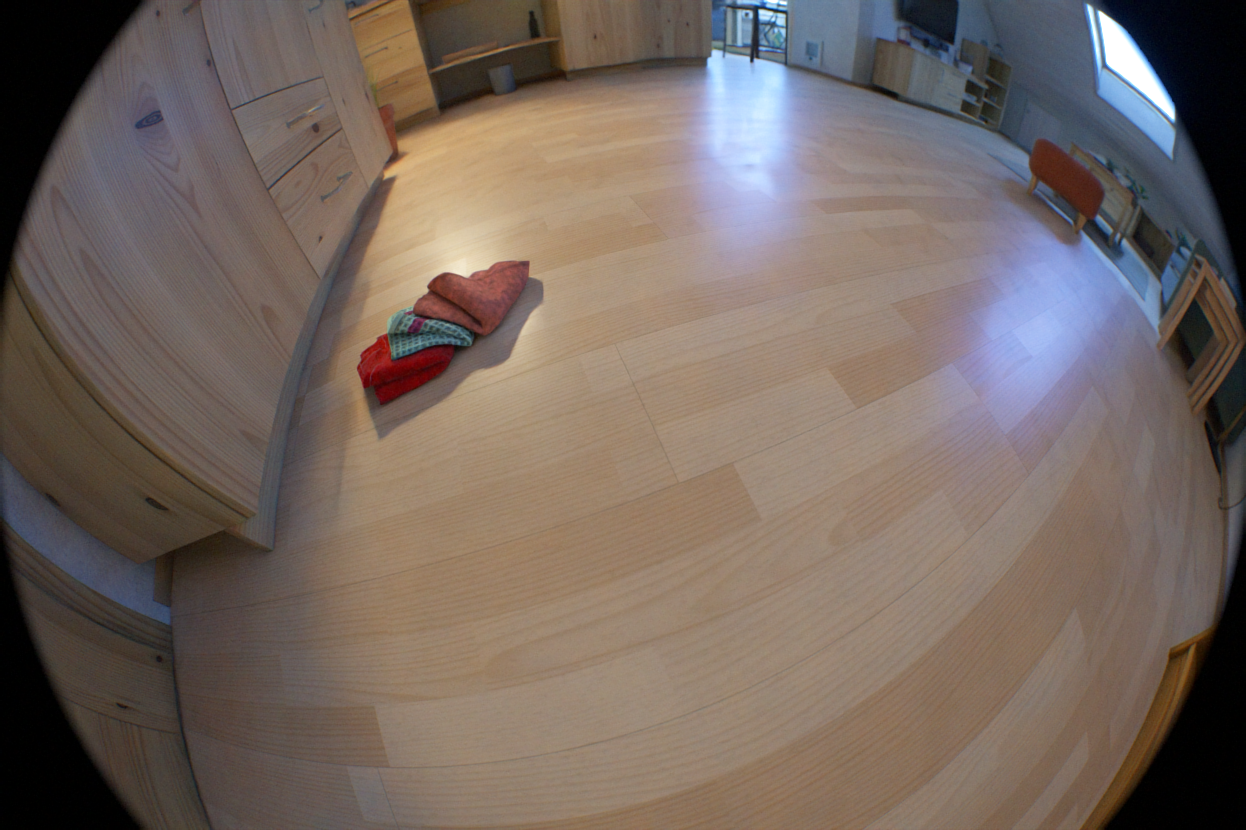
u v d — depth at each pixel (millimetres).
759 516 332
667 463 371
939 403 376
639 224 621
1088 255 657
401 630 292
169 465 178
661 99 1255
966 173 903
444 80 1860
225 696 215
